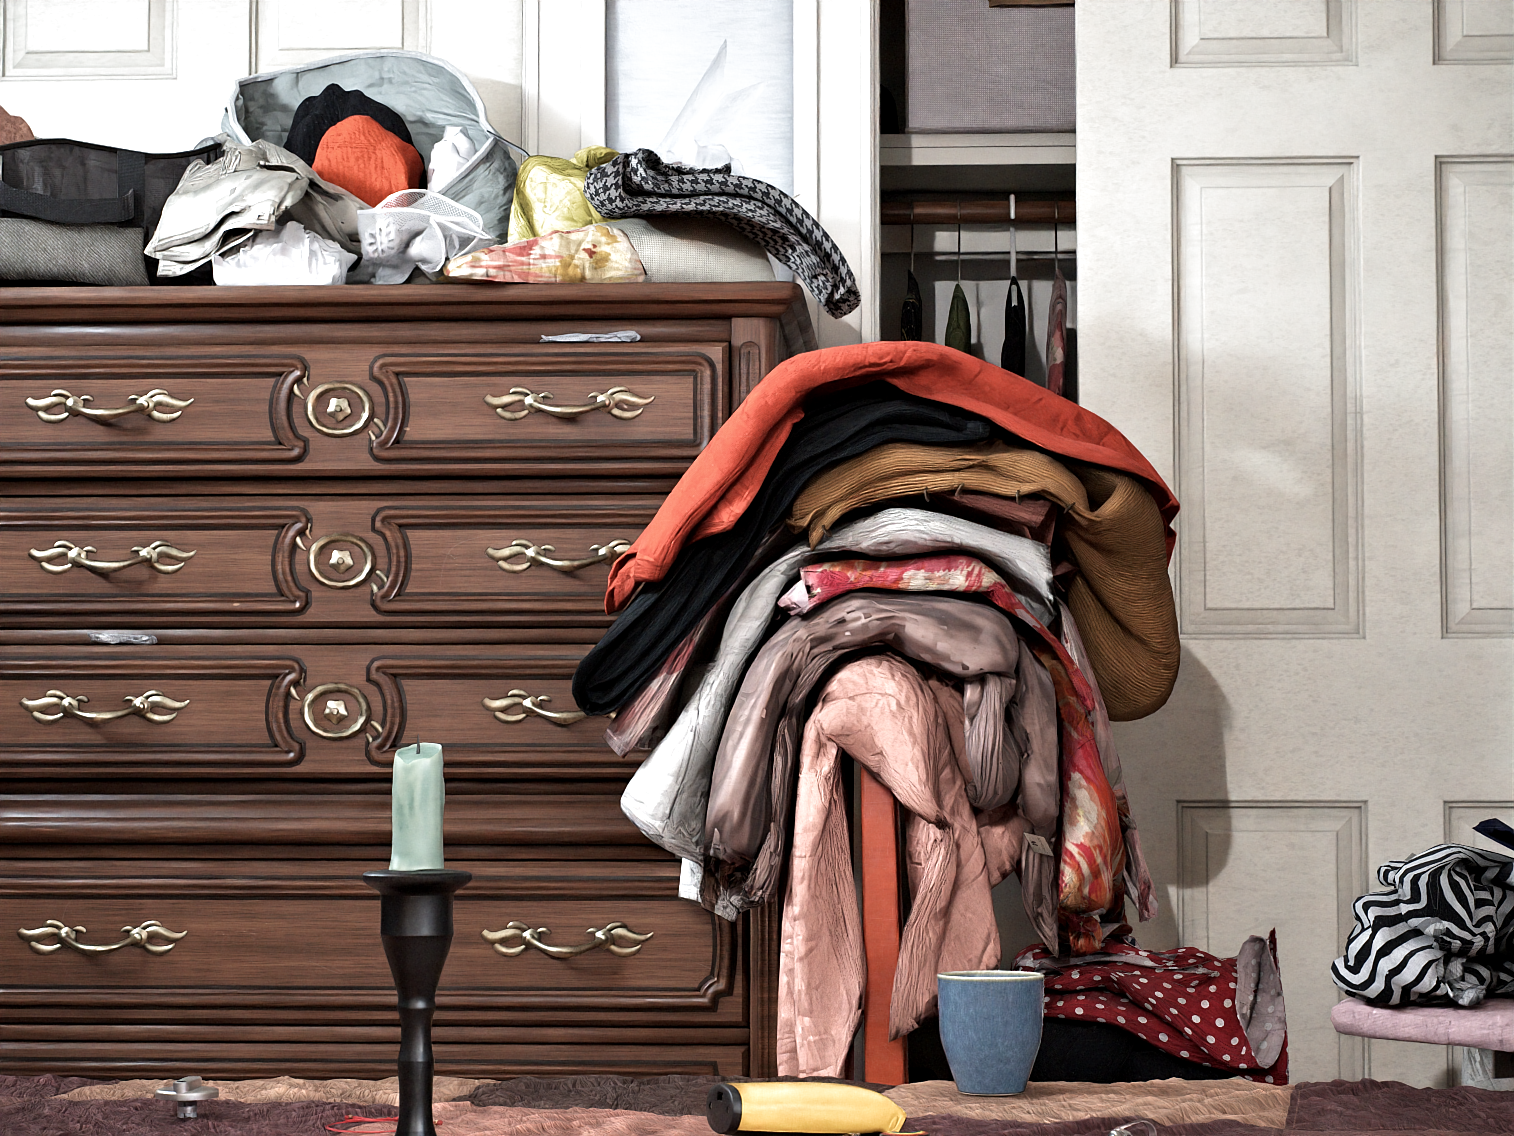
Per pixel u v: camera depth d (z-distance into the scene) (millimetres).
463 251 3333
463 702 3306
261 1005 3296
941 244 4598
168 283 3505
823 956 2803
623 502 3334
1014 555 2879
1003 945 4124
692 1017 3275
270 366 3340
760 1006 3268
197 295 3345
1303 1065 3786
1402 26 3860
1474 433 3824
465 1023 3291
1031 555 2882
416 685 3310
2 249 3400
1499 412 3824
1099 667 3023
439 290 3331
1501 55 3862
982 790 2790
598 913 3288
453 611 3333
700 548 2916
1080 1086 2264
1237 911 3802
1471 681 3803
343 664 3316
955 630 2815
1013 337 4071
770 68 3877
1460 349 3837
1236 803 3814
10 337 3384
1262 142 3859
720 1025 3278
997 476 2869
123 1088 2275
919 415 2879
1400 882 2681
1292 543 3827
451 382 3331
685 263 3464
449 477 3474
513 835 3282
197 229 3394
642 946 3283
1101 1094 2189
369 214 3491
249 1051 3297
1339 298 3850
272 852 3313
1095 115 3872
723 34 3883
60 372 3351
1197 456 3846
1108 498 2930
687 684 2970
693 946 3280
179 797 3336
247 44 3935
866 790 2834
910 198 4605
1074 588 3028
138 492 3366
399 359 3330
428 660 3307
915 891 2837
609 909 3287
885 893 2827
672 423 3316
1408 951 2629
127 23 3946
